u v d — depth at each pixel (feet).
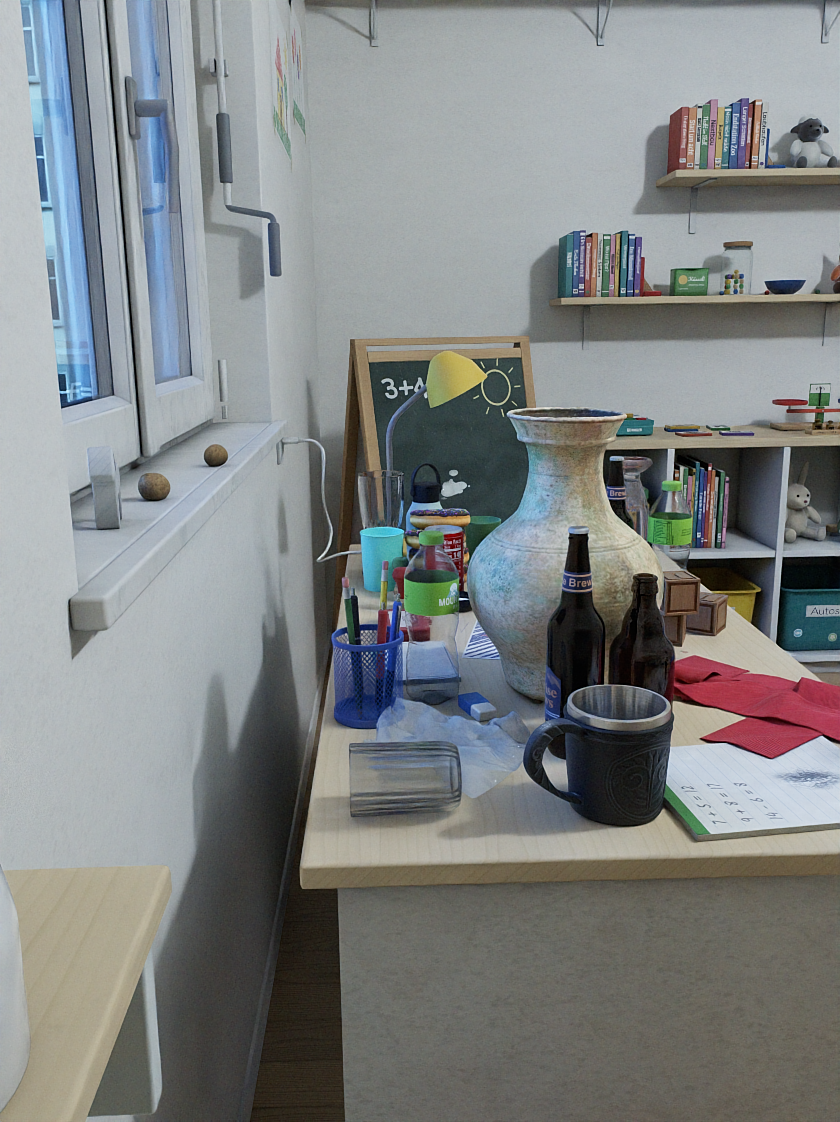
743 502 11.370
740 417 11.427
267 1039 5.389
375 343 8.995
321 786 3.147
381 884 2.709
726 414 11.413
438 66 10.459
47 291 2.207
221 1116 4.196
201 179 6.179
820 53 10.565
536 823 2.899
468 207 10.792
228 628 4.585
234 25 5.987
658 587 3.654
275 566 6.546
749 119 10.091
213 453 4.399
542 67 10.497
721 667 4.165
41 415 2.150
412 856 2.727
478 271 10.950
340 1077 5.112
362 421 8.952
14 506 1.984
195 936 3.706
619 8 10.394
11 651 1.954
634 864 2.722
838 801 2.967
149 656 3.070
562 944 2.846
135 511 3.368
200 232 5.898
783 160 10.798
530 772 2.789
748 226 10.943
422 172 10.694
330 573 11.683
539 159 10.705
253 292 6.345
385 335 11.074
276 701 6.458
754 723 3.582
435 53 10.429
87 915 1.153
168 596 3.349
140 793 2.932
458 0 10.322
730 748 3.340
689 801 2.974
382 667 3.550
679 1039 2.933
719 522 10.522
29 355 2.086
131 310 4.204
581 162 10.728
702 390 11.340
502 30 10.402
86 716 2.426
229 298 6.348
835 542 10.812
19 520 2.010
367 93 10.495
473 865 2.706
